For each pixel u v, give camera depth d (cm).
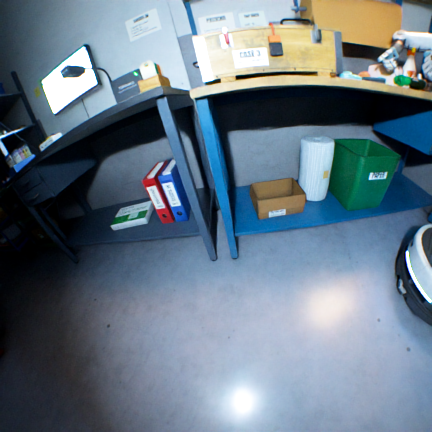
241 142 108.4
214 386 48.5
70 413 34.9
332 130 94.1
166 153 116.1
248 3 48.5
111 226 108.2
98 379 51.2
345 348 45.9
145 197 143.0
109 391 46.9
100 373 53.8
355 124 87.3
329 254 83.9
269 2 46.6
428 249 39.6
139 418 38.0
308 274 78.9
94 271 112.3
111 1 43.6
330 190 98.5
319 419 28.6
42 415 30.7
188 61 75.0
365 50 52.1
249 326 66.7
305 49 33.3
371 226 88.2
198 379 51.7
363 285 63.3
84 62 60.5
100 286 99.8
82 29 50.6
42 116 85.9
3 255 181.7
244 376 49.9
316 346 51.4
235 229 92.4
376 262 69.1
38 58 56.9
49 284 107.8
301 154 85.8
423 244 42.4
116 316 80.6
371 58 54.1
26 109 77.6
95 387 47.6
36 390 39.8
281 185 101.6
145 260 112.2
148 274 102.0
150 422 36.9
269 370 49.6
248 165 119.3
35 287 106.8
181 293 87.4
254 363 53.4
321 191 89.4
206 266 98.7
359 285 64.3
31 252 160.0
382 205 77.2
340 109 83.2
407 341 34.5
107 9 46.7
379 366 33.8
